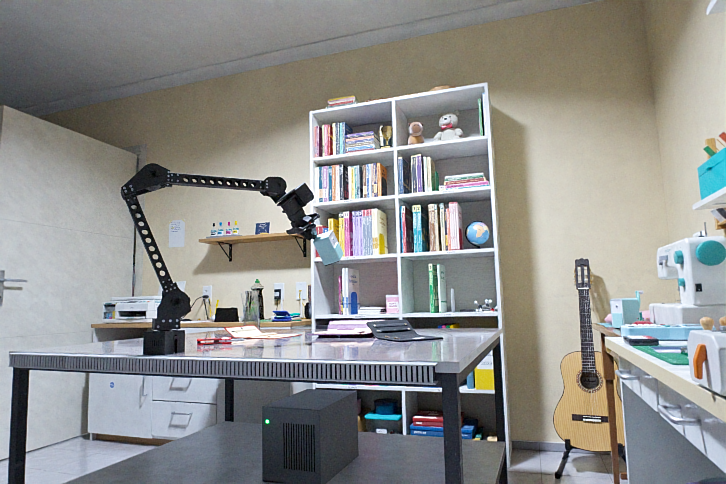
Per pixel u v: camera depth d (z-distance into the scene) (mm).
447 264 2920
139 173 1402
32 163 2963
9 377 2742
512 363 2755
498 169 2902
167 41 3270
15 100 4104
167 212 3677
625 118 2702
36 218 2969
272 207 3381
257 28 3151
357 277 2987
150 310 3065
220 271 3462
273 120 3458
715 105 1842
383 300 3025
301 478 1649
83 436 3165
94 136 4019
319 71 3380
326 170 2936
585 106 2779
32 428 2852
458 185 2667
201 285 3502
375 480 1681
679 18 2158
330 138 2967
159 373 1305
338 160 2962
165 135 3768
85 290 3283
